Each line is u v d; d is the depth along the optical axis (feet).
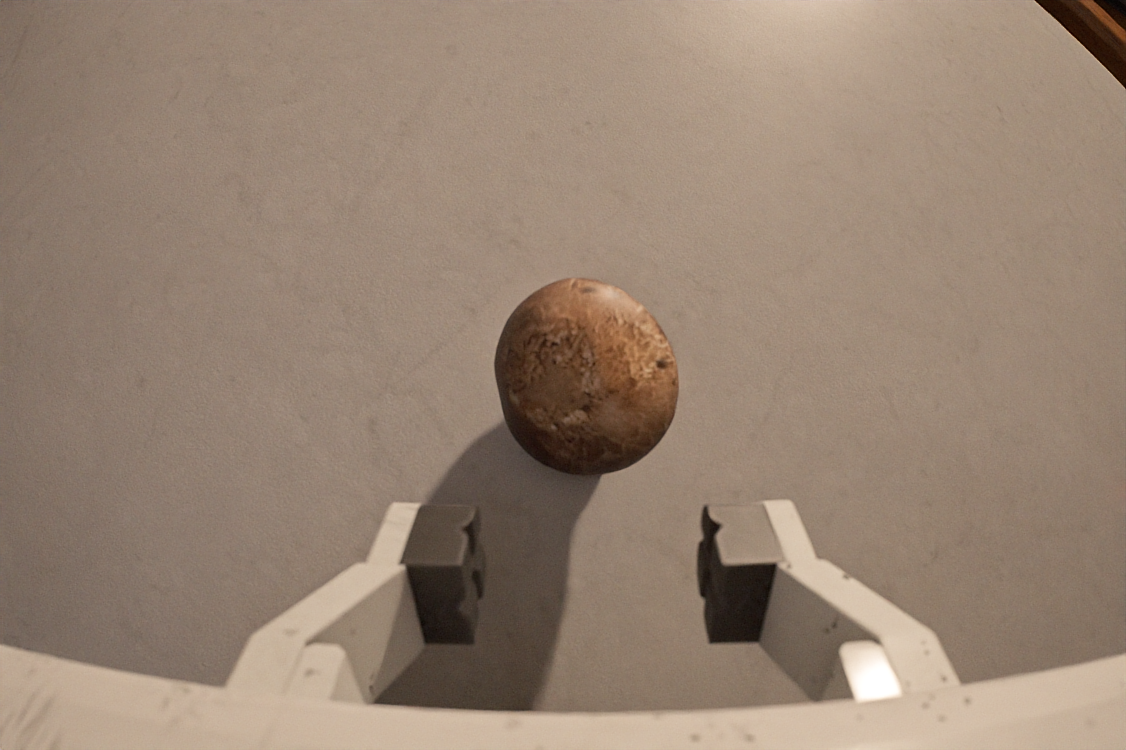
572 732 0.182
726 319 0.612
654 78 0.673
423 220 0.612
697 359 0.601
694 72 0.680
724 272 0.624
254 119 0.626
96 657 0.490
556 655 0.531
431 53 0.660
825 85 0.694
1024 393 0.624
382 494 0.550
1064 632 0.567
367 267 0.596
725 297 0.618
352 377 0.571
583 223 0.624
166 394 0.553
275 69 0.643
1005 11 0.773
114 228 0.586
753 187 0.650
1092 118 0.741
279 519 0.537
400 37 0.663
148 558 0.517
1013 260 0.663
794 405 0.598
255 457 0.547
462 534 0.313
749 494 0.576
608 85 0.666
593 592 0.546
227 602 0.516
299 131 0.626
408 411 0.569
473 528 0.327
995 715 0.172
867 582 0.565
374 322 0.585
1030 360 0.634
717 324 0.610
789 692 0.537
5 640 0.481
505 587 0.541
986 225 0.670
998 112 0.717
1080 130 0.730
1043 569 0.581
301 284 0.587
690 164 0.650
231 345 0.569
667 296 0.613
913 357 0.621
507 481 0.562
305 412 0.561
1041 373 0.632
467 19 0.675
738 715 0.187
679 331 0.606
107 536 0.517
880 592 0.564
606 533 0.558
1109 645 0.567
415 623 0.306
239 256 0.589
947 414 0.610
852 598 0.260
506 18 0.679
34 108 0.613
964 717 0.173
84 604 0.500
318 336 0.577
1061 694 0.174
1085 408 0.628
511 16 0.680
